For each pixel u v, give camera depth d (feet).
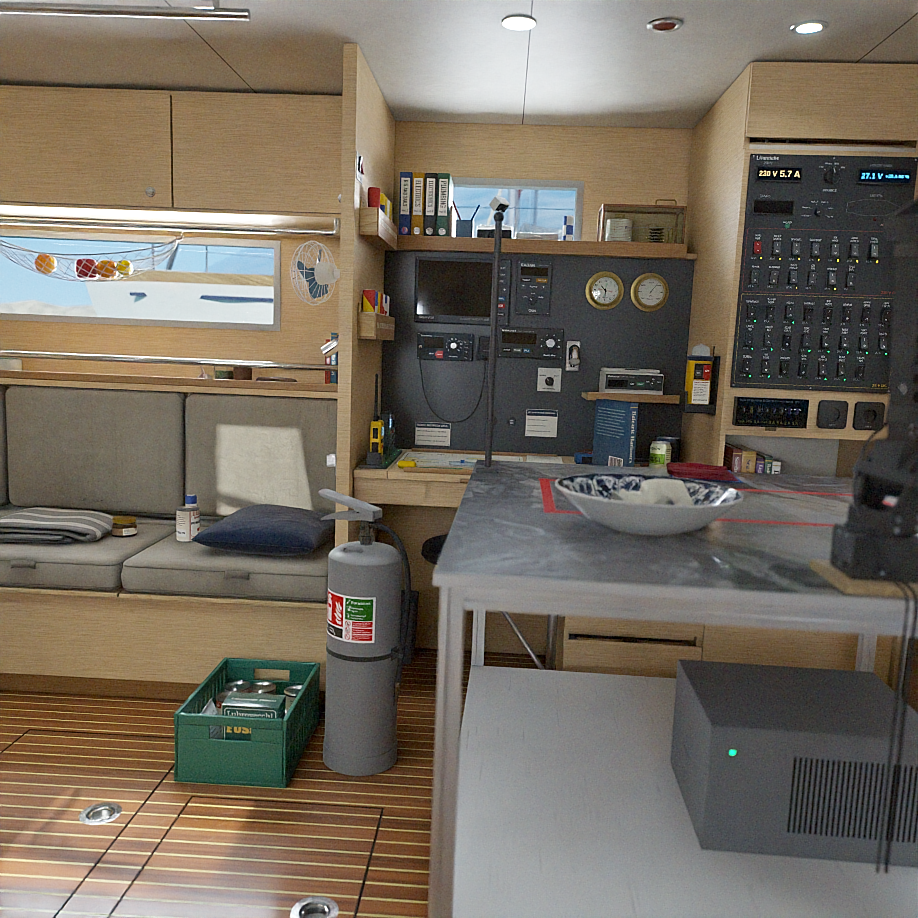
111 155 9.379
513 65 8.143
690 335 9.742
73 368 10.775
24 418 10.079
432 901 4.314
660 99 9.064
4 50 8.357
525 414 10.064
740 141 8.000
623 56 7.781
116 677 8.708
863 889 4.977
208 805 6.924
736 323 8.043
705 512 4.772
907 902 4.879
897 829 5.182
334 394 9.905
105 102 9.301
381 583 7.273
